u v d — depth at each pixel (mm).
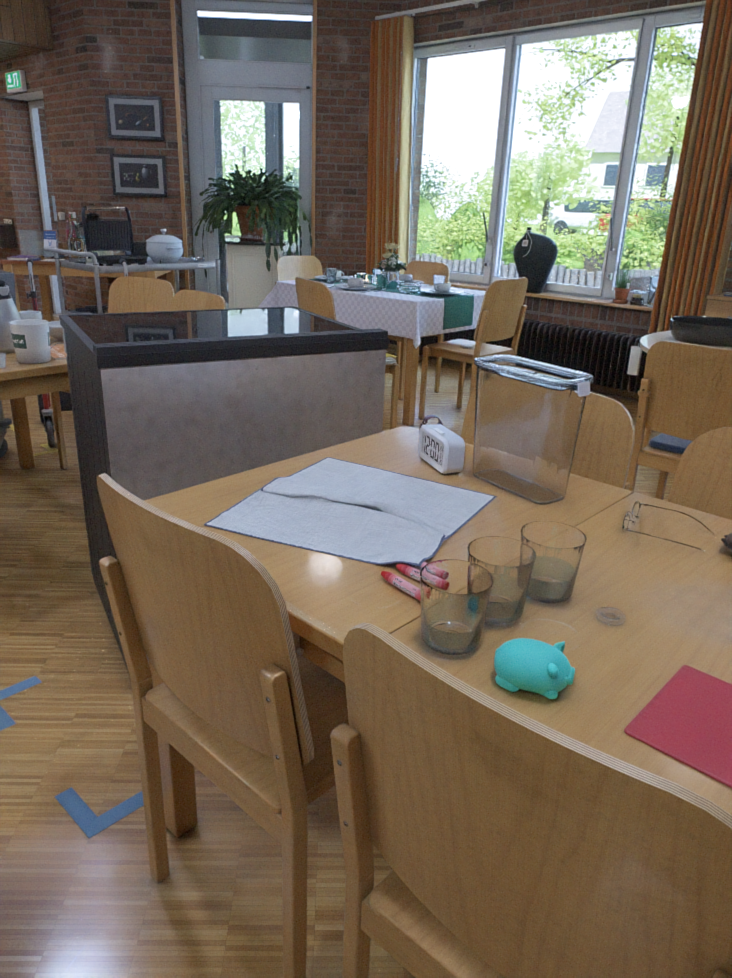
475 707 586
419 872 778
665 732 767
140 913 1356
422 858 759
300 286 3735
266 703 903
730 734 767
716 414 2383
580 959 637
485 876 677
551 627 957
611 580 1085
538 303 5566
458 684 599
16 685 1968
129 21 5749
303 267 5236
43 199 7551
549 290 5583
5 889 1393
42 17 6027
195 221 6604
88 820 1552
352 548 1154
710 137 4281
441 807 687
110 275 5717
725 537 1199
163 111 5990
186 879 1426
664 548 1194
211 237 6669
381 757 756
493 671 862
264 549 1143
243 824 1556
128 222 4300
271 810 1023
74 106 6155
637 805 519
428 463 1549
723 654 911
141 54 5838
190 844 1504
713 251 4452
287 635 868
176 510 1274
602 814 542
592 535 1233
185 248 6391
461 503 1343
